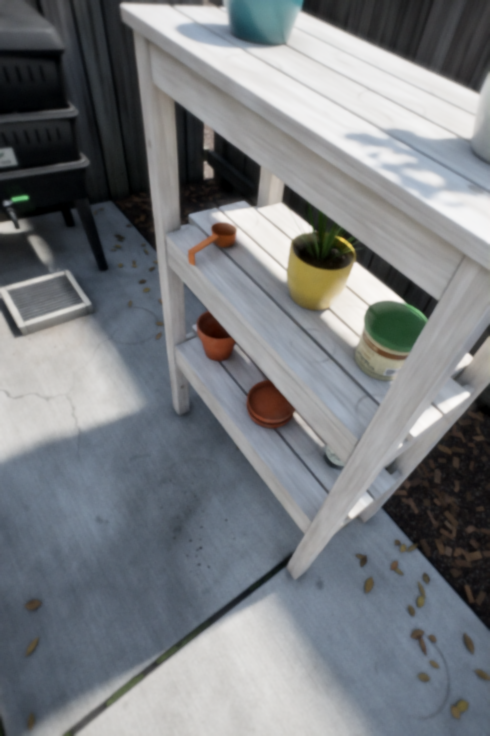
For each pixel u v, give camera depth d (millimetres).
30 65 1124
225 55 499
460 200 339
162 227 798
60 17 1499
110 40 1629
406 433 518
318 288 667
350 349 675
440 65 1156
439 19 1113
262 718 876
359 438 569
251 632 970
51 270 1656
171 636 944
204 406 1350
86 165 1369
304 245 704
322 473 890
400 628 1019
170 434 1269
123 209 2008
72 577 991
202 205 2119
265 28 533
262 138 470
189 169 2210
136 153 1980
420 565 1123
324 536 787
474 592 1104
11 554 1004
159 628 951
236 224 865
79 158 1391
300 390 639
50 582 978
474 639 1027
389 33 1231
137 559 1035
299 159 438
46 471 1143
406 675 960
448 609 1062
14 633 910
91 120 1770
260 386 975
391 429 495
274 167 475
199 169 2245
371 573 1092
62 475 1142
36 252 1712
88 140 1815
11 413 1239
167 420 1298
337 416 587
